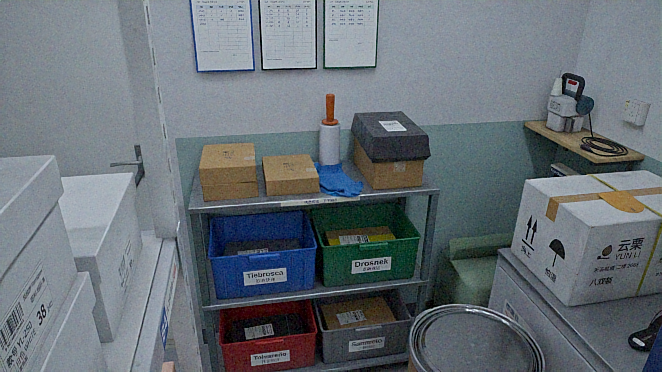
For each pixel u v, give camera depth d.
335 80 1.899
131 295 0.538
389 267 1.924
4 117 1.755
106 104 1.812
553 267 1.482
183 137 1.871
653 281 1.465
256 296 1.853
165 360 2.229
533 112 2.152
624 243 1.363
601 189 1.533
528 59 2.033
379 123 1.813
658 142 1.698
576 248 1.369
